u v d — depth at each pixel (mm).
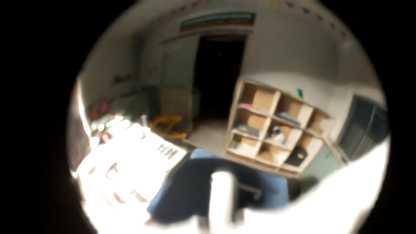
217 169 242
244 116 1582
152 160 268
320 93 959
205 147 1776
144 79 1839
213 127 2465
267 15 583
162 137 1693
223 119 3003
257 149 1481
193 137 1962
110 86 976
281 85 1164
